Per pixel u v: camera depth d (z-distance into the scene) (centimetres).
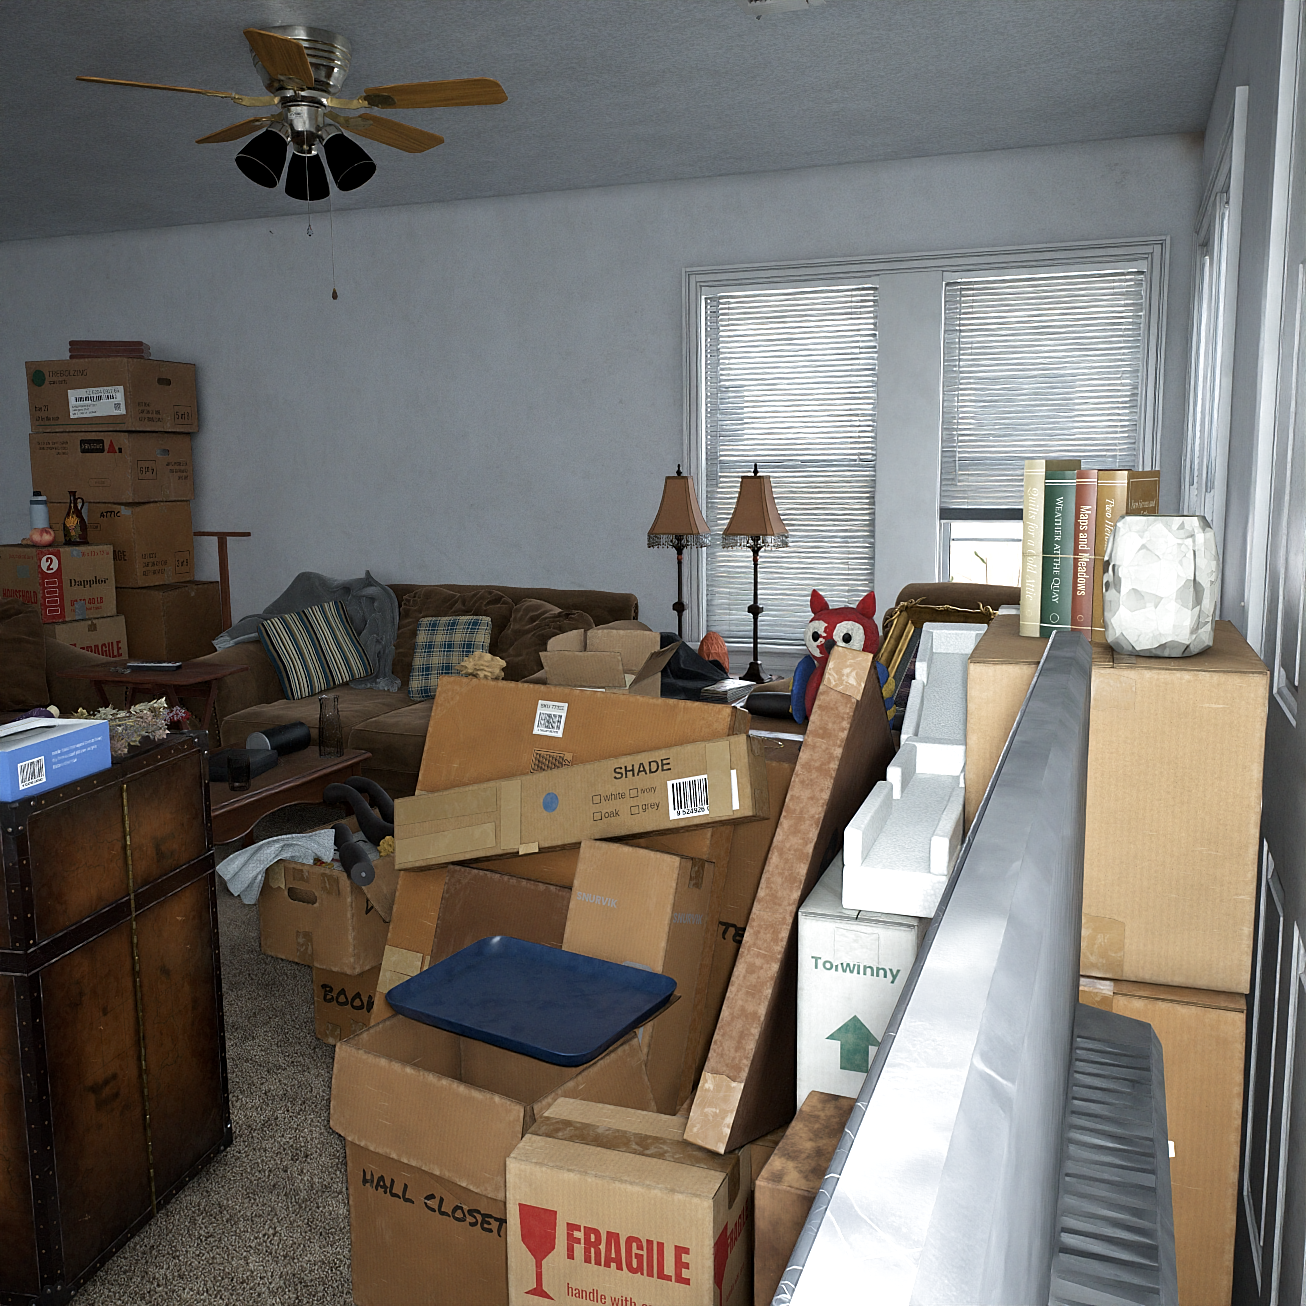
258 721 466.7
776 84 373.7
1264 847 183.5
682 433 511.7
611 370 518.4
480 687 272.2
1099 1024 69.5
